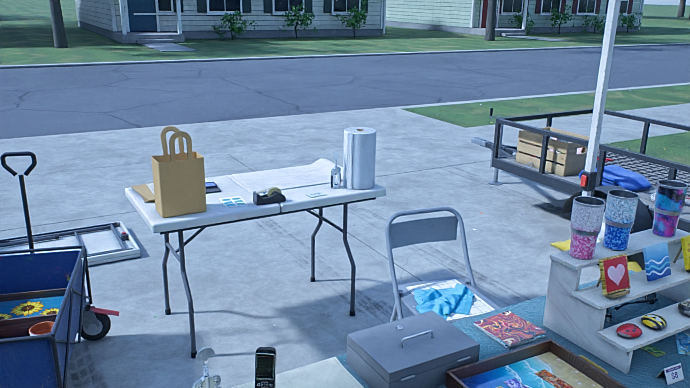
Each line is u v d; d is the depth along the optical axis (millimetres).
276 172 3512
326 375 1666
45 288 3054
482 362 1665
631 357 1693
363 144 3181
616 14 2339
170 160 2735
